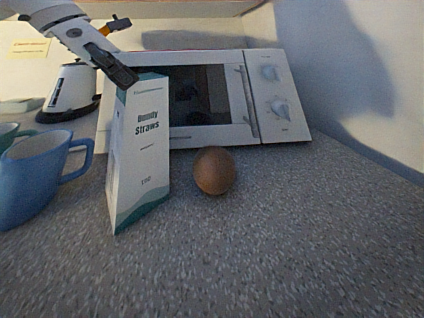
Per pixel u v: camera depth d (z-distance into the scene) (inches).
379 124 11.18
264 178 9.00
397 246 5.82
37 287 5.04
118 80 8.29
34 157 7.60
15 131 10.56
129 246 6.03
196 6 23.80
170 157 10.96
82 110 18.76
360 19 12.14
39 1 8.25
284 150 11.39
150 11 26.12
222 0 21.28
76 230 6.62
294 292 4.80
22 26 30.78
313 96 16.49
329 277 5.09
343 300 4.62
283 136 11.80
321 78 15.53
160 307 4.58
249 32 30.14
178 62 13.68
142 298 4.76
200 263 5.50
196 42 30.95
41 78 27.18
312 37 16.41
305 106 17.54
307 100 17.25
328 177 8.95
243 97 12.77
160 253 5.80
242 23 33.04
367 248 5.79
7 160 7.41
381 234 6.20
